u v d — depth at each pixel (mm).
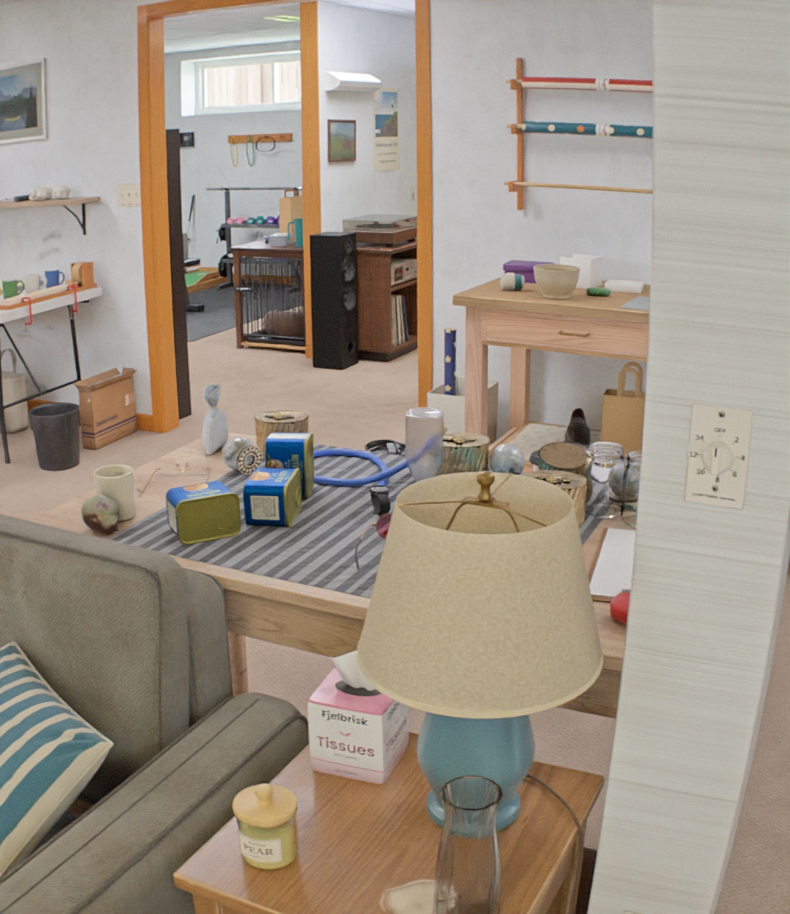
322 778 1462
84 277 4963
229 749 1505
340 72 6302
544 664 1165
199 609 1615
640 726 1253
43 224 5172
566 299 3518
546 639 1164
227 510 1928
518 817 1361
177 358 5306
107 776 1611
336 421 5329
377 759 1432
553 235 4008
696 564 1160
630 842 1309
